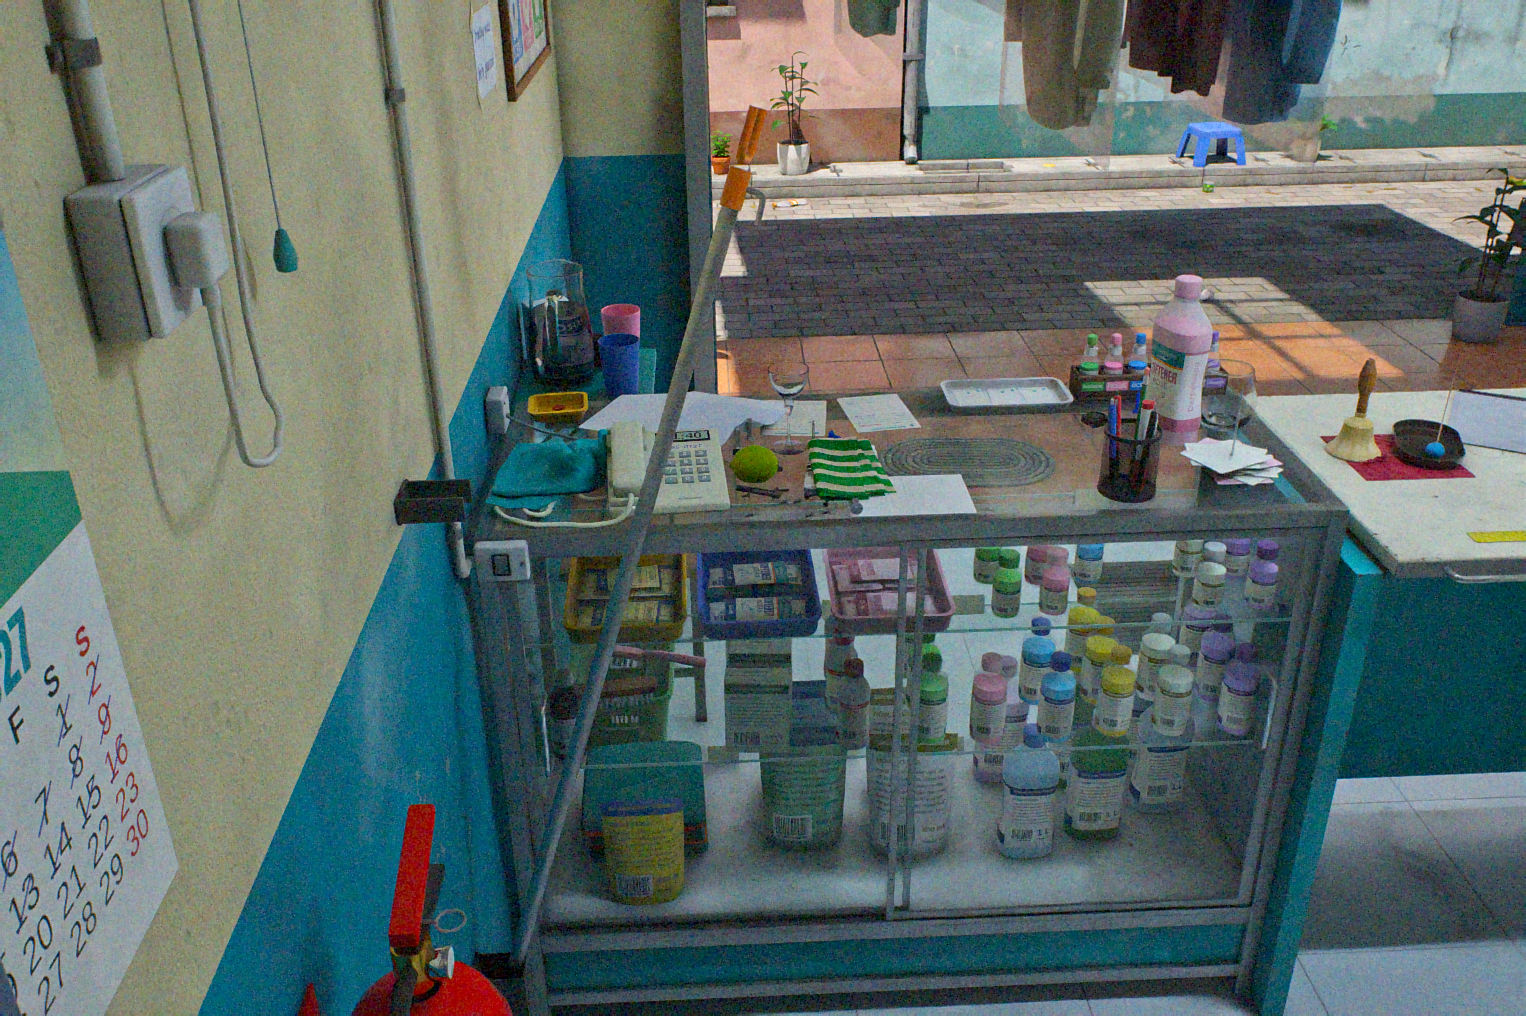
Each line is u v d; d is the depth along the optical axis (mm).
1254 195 7387
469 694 1854
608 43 3206
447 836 1677
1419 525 1895
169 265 774
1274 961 2165
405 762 1469
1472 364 4968
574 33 3193
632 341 2339
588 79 3242
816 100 7675
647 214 3397
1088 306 5666
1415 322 5408
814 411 2183
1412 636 2500
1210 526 1850
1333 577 1896
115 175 759
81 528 729
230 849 943
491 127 2209
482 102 2119
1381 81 7757
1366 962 2334
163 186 770
